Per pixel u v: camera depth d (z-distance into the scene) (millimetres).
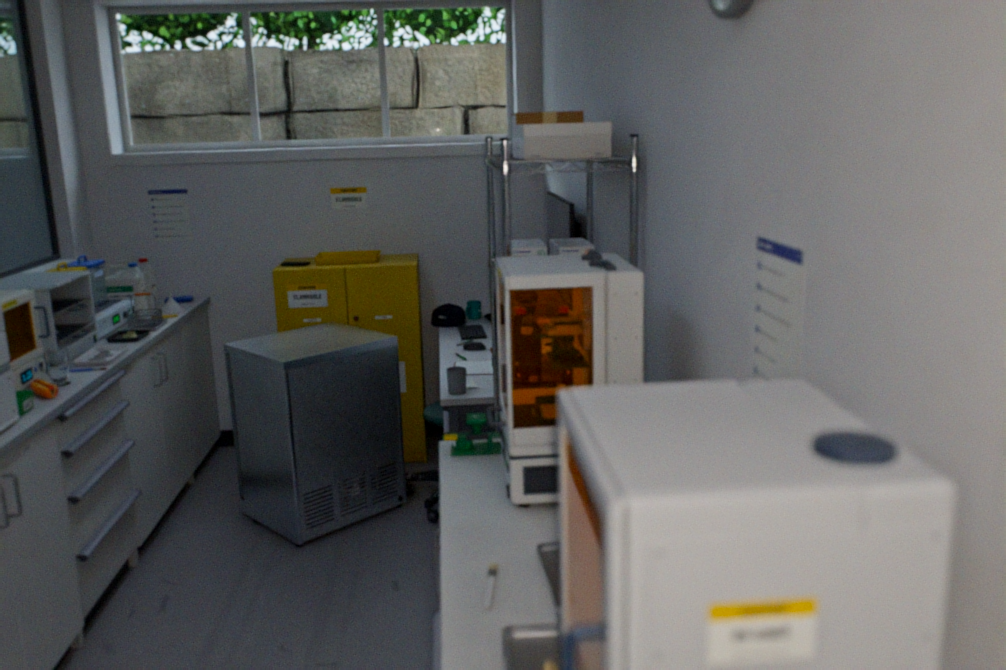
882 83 1150
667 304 2306
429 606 3338
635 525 772
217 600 3425
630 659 801
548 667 1466
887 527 790
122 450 3482
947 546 801
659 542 775
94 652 3099
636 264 2541
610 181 2999
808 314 1416
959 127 985
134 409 3717
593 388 1100
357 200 4872
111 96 4747
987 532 966
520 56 4759
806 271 1416
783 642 806
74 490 3091
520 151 2597
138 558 3743
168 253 4862
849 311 1272
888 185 1146
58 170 4437
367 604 3364
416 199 4897
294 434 3733
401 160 4845
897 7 1105
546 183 4783
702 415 986
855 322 1255
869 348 1217
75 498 3032
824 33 1314
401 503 4214
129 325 4060
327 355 3789
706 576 786
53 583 2899
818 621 805
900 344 1133
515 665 1478
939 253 1036
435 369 5120
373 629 3193
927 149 1051
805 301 1425
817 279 1376
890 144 1137
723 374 1865
